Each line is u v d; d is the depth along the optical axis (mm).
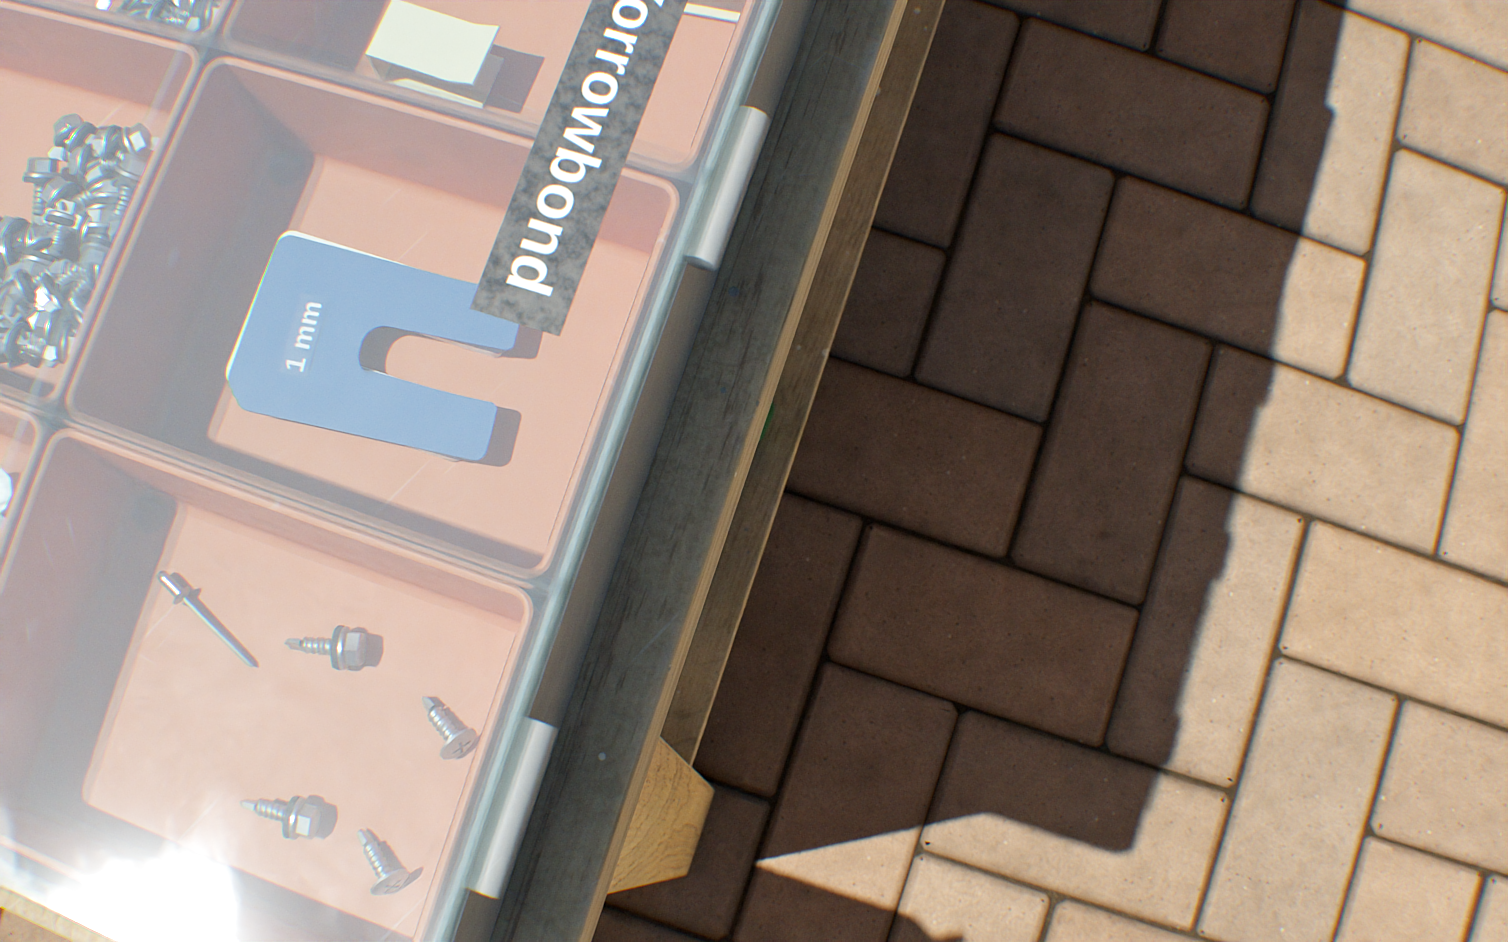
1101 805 1298
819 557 1338
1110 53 1422
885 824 1298
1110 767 1304
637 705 439
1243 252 1385
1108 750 1311
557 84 392
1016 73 1418
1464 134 1406
